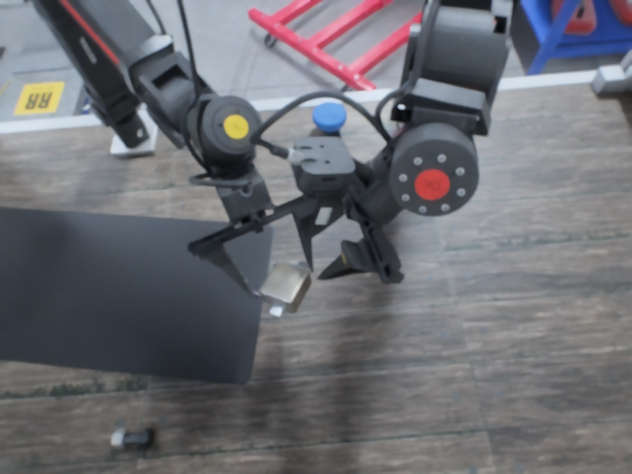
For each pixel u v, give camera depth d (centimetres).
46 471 54.8
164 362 60.7
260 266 67.2
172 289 66.1
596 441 53.2
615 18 180.1
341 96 30.0
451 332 60.8
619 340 59.0
